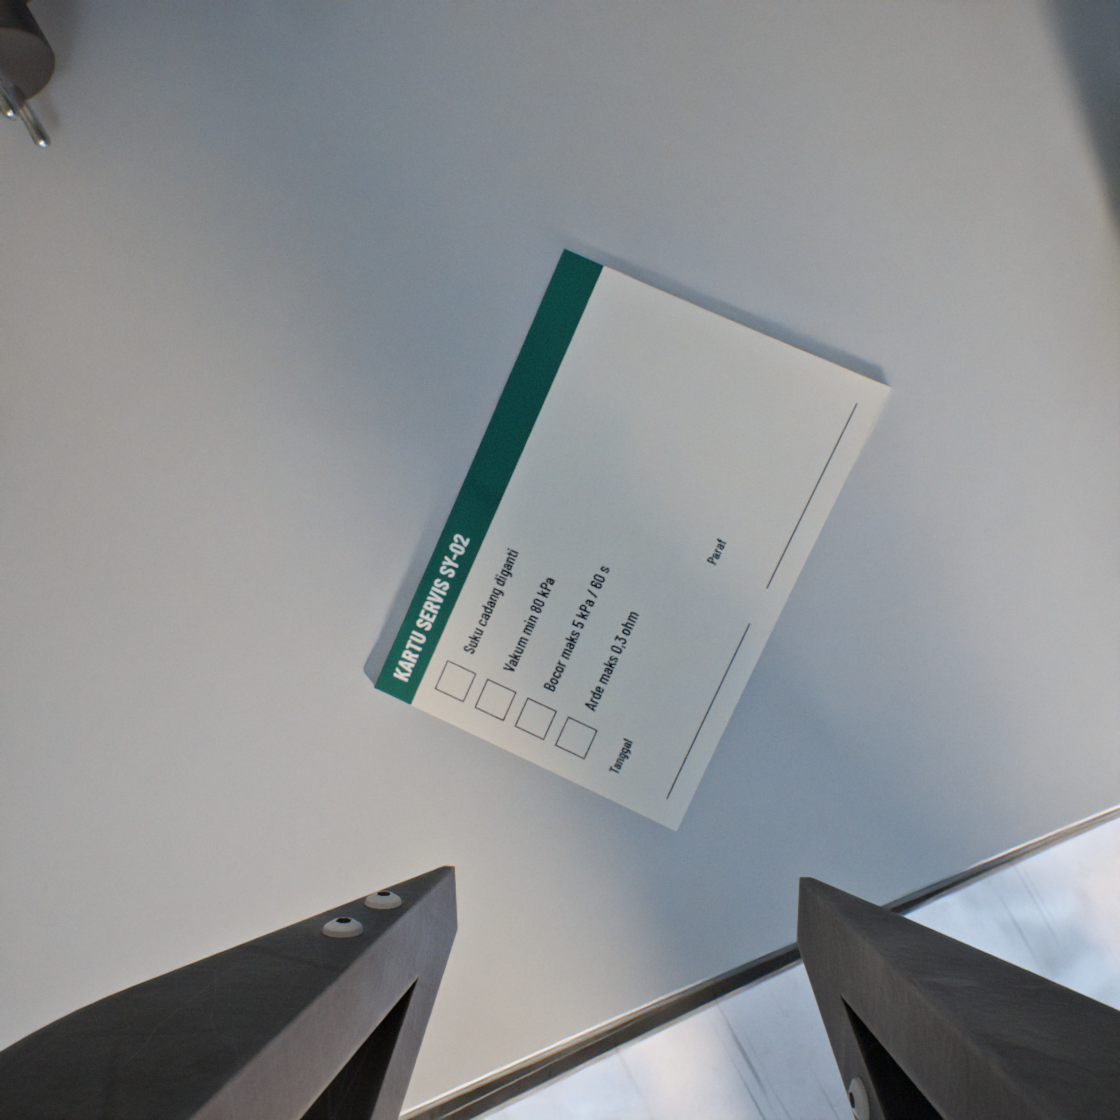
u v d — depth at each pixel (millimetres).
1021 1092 76
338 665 320
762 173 296
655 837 314
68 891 336
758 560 303
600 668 310
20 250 321
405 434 313
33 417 325
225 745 326
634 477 305
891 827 306
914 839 305
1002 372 293
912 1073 97
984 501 296
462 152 305
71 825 334
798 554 301
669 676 308
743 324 299
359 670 320
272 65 309
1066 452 293
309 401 315
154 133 314
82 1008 88
